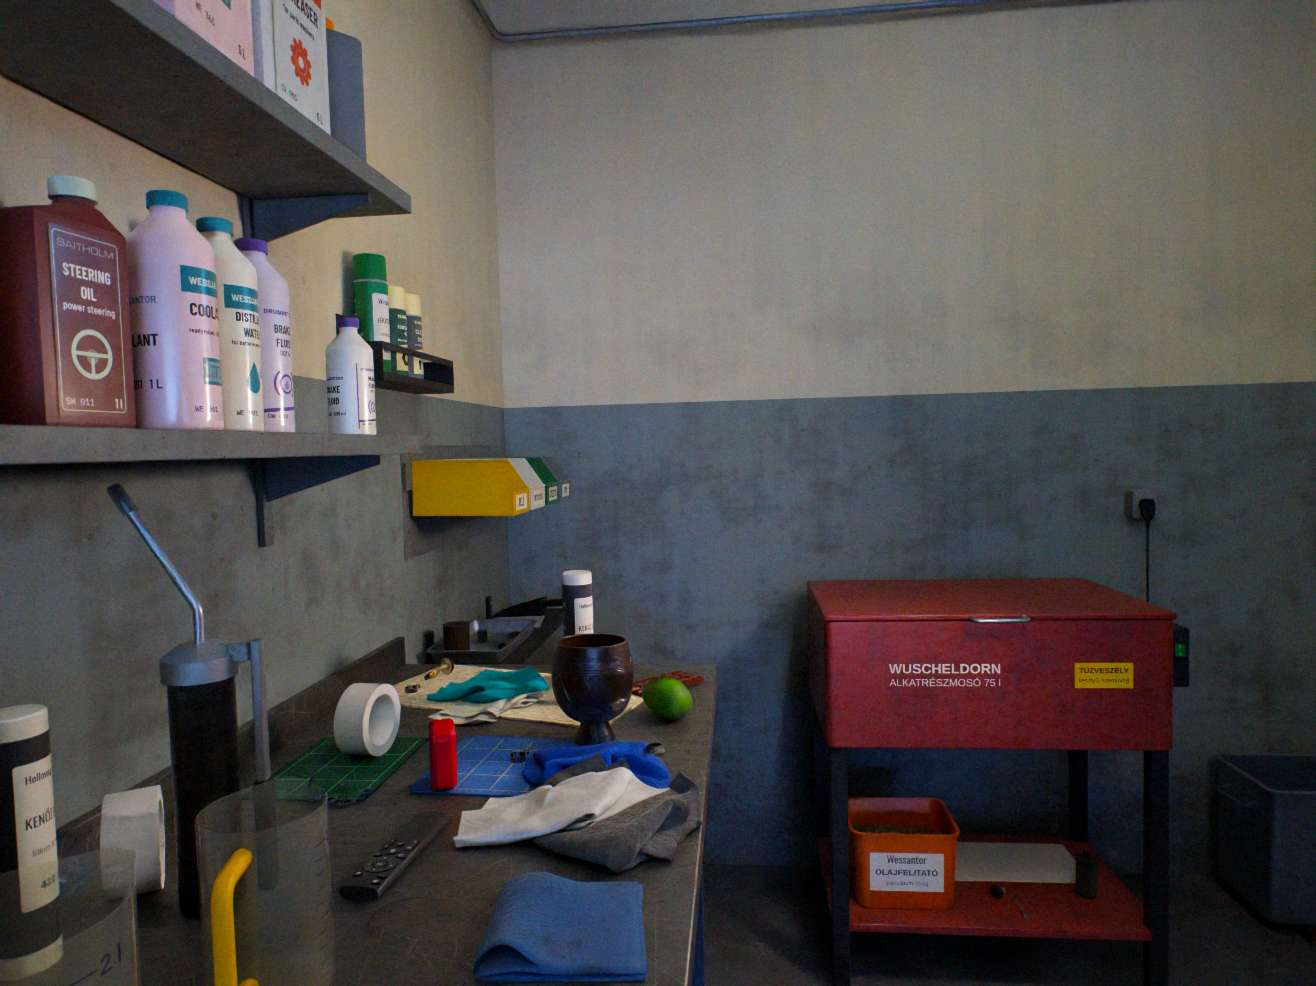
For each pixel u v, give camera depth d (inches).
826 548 104.48
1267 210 97.36
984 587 92.12
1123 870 102.83
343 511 63.49
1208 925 91.59
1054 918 81.32
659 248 104.67
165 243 34.20
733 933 92.52
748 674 106.28
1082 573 101.53
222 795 33.58
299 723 55.18
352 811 42.95
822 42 101.43
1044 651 77.82
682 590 106.59
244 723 50.16
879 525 103.68
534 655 108.99
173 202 35.10
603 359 106.10
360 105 49.93
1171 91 97.75
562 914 32.14
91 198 31.73
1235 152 97.39
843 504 103.99
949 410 102.13
